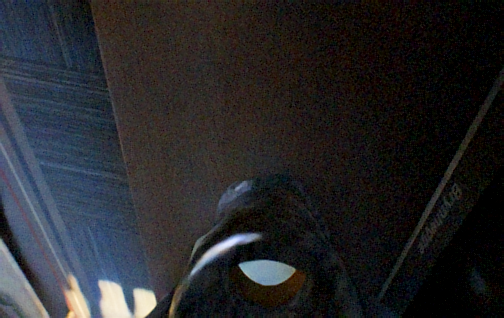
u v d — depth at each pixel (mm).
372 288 272
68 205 1159
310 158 204
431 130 180
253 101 187
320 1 151
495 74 158
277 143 201
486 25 147
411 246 149
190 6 161
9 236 1335
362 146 193
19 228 1289
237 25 163
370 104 177
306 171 211
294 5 154
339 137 192
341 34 158
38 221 1241
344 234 239
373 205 219
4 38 807
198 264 61
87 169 1035
